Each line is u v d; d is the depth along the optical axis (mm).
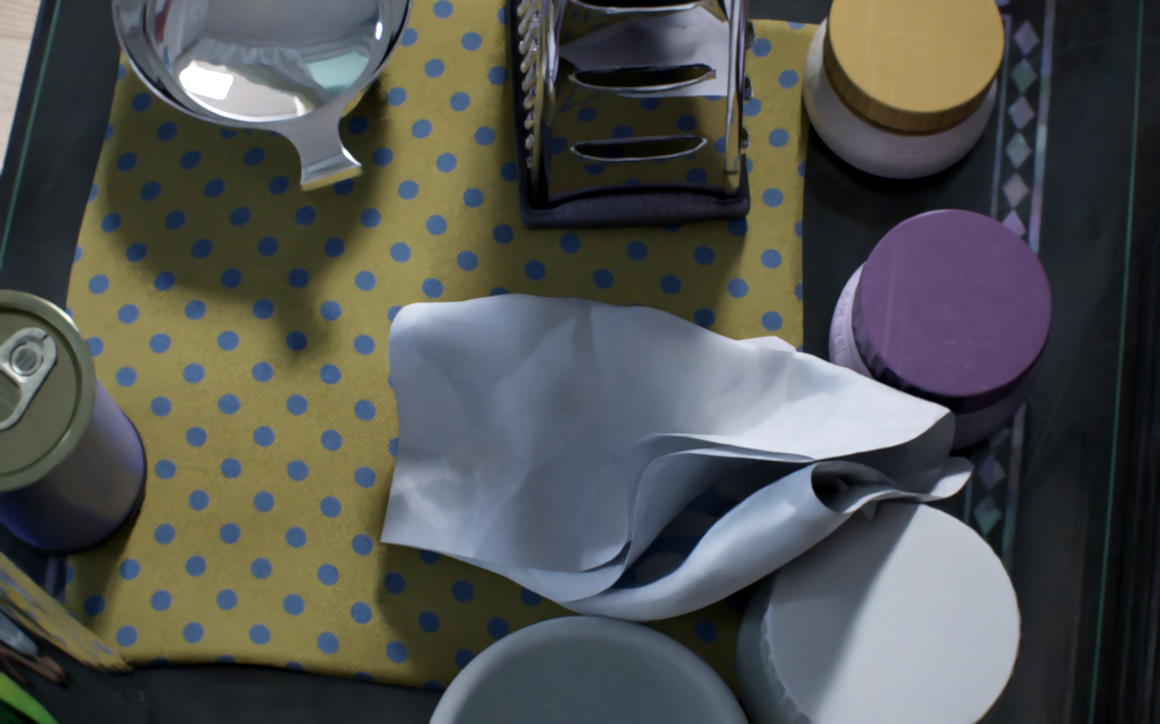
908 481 777
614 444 776
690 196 824
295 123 808
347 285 832
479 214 840
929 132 816
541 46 730
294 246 835
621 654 763
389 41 839
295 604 799
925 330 775
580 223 829
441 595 801
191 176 842
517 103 842
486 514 770
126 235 835
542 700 776
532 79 778
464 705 746
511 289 832
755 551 724
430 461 791
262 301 829
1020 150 856
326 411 819
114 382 820
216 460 813
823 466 728
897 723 730
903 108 799
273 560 804
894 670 735
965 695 733
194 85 841
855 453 792
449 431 786
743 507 731
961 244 783
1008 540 815
